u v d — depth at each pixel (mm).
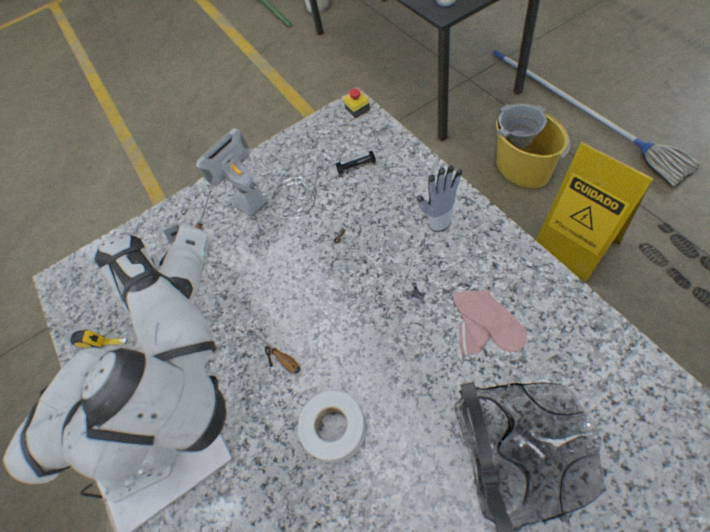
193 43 3510
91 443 679
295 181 1591
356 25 3342
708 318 1944
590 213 1897
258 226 1513
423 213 1450
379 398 1177
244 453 1153
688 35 2828
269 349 1257
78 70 3539
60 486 1955
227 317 1356
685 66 2699
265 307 1356
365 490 1073
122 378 635
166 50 3512
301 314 1328
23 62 3709
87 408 637
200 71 3316
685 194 2263
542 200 2359
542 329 1210
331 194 1540
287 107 2989
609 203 1812
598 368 1141
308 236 1465
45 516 1901
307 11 3520
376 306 1309
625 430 1063
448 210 1348
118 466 685
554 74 2811
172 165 2860
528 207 2349
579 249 2030
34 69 3633
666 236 2163
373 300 1320
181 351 729
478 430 1023
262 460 1138
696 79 2636
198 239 1092
